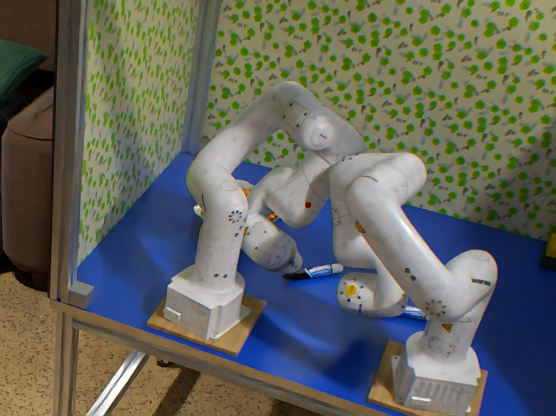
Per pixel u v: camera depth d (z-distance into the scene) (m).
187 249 1.990
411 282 1.435
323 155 1.619
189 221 2.079
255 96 2.204
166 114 2.137
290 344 1.751
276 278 1.920
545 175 2.002
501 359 1.745
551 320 1.849
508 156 2.015
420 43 1.967
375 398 1.625
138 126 1.985
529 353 1.763
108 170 1.902
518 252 2.041
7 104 2.946
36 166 2.705
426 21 1.937
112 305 1.821
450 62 1.961
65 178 1.655
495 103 1.966
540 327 1.829
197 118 2.263
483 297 1.475
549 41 1.853
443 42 1.945
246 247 1.711
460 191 2.107
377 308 1.629
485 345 1.776
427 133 2.067
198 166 1.683
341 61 2.064
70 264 1.762
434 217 2.143
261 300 1.836
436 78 1.992
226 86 2.224
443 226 2.113
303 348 1.744
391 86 2.045
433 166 2.103
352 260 1.614
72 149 1.602
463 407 1.584
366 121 2.115
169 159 2.273
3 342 2.832
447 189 2.119
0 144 2.906
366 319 1.824
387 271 1.584
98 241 1.986
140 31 1.817
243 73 2.185
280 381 1.681
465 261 1.466
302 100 1.582
